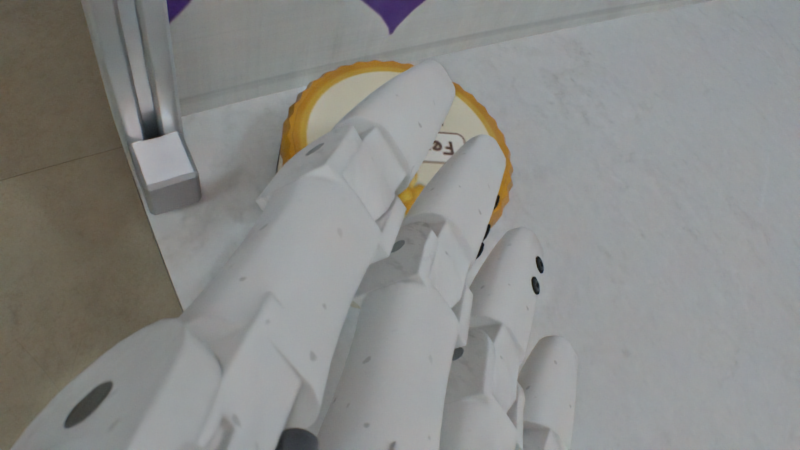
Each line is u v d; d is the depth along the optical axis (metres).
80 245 0.956
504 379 0.084
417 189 0.145
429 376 0.062
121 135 0.166
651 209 0.234
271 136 0.205
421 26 0.227
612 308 0.201
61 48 1.175
